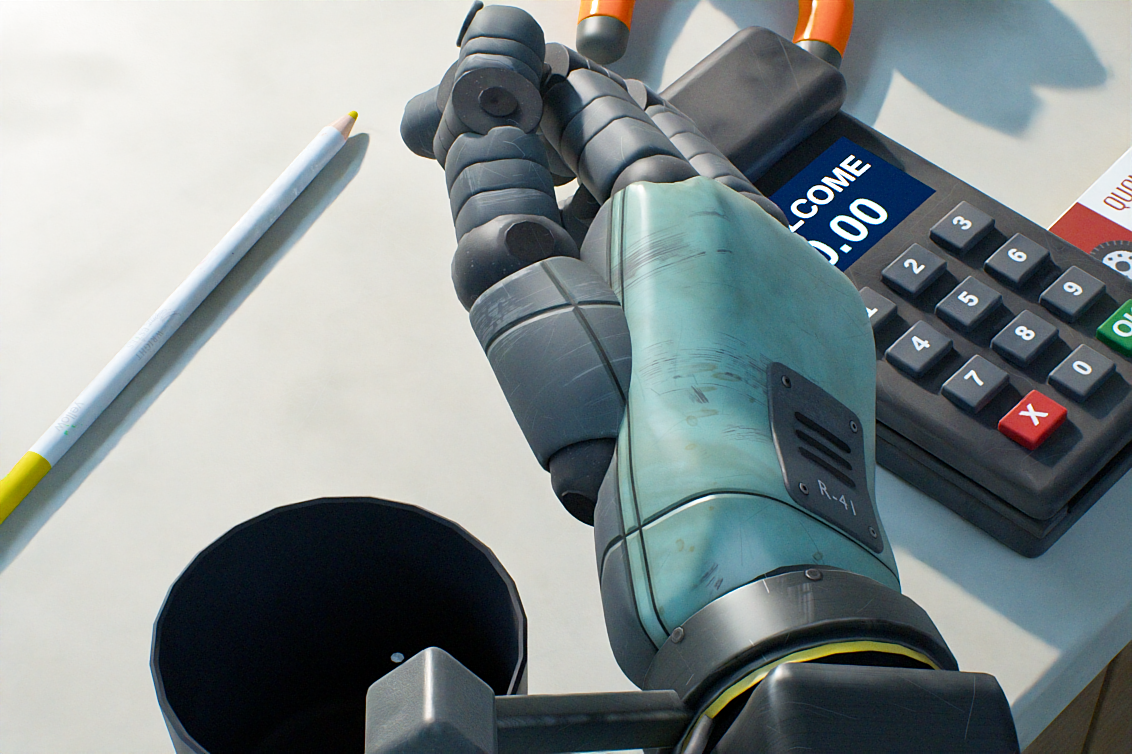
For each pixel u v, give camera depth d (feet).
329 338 2.648
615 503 1.877
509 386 1.957
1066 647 2.422
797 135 2.593
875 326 2.483
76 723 2.390
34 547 2.504
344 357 2.633
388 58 2.876
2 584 2.480
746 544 1.834
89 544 2.505
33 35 2.905
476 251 1.983
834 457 1.948
